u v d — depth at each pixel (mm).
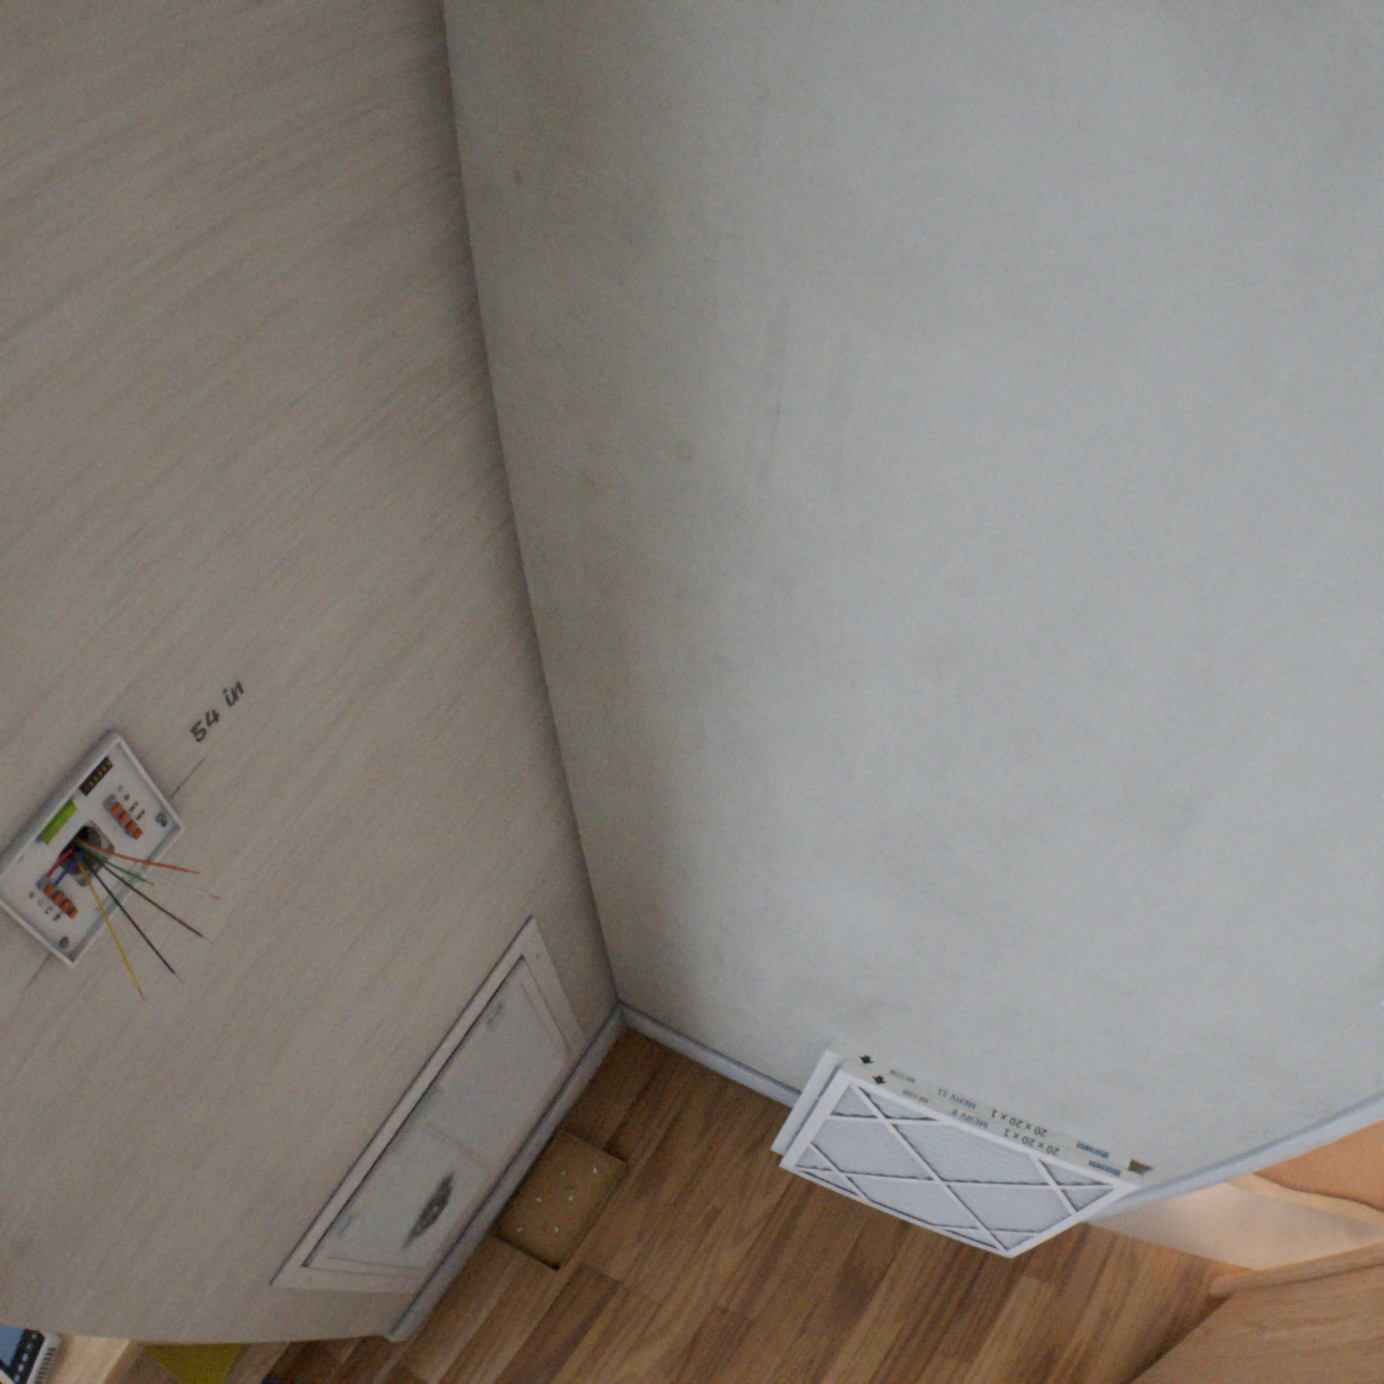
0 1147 364
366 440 514
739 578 620
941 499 487
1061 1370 1178
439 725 718
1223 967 642
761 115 372
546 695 874
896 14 304
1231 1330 980
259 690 510
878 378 453
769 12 328
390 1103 882
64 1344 577
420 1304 1216
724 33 346
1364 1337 613
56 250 272
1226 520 396
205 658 458
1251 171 272
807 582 589
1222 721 482
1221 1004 680
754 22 335
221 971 554
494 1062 1113
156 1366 970
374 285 462
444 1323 1275
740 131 384
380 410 514
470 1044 1007
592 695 835
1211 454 377
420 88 412
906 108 337
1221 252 307
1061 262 354
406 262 476
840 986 1043
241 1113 621
